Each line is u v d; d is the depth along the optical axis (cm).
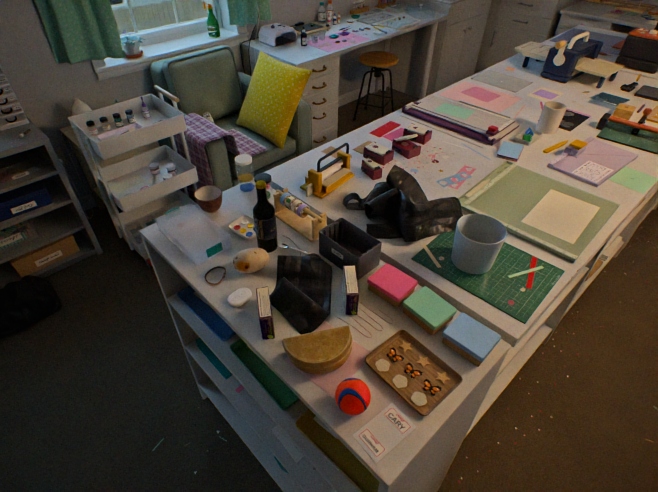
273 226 105.7
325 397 80.6
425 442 74.4
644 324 206.9
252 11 275.3
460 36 373.9
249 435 154.6
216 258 108.9
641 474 156.8
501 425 169.8
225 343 121.9
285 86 237.4
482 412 161.1
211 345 121.4
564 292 155.2
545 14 360.9
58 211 238.1
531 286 101.3
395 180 119.8
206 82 257.0
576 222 118.1
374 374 84.2
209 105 262.8
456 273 104.5
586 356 193.5
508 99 181.6
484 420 171.2
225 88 267.7
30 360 192.0
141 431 168.0
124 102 211.7
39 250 223.2
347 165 134.0
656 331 203.9
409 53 388.4
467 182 134.8
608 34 247.6
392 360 86.0
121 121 206.7
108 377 185.6
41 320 208.7
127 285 225.8
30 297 202.9
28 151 219.5
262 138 257.1
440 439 85.0
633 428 169.2
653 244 249.9
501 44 397.6
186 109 256.0
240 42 290.4
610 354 194.3
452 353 87.8
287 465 122.2
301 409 107.2
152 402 176.9
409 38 381.4
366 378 83.5
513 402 177.0
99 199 270.3
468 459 160.1
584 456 161.2
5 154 188.1
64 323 207.3
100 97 248.4
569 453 162.0
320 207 125.1
